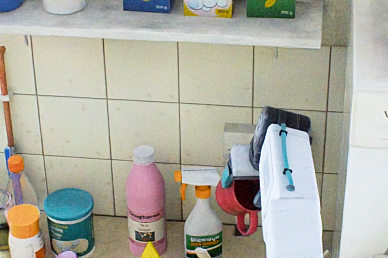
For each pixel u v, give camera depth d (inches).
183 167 88.56
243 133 84.06
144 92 85.00
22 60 84.87
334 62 81.19
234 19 76.06
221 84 83.64
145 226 85.19
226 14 76.14
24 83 86.07
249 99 84.02
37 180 91.41
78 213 84.80
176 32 74.45
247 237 89.63
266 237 54.39
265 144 63.06
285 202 53.95
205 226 85.00
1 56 83.80
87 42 83.15
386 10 67.41
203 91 84.21
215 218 85.16
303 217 53.14
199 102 84.83
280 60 81.74
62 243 85.99
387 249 64.71
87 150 88.92
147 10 77.16
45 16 76.99
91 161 89.50
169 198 90.55
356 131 59.94
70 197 86.68
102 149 88.65
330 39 80.45
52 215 84.50
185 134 86.70
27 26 75.72
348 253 65.17
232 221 91.01
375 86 59.09
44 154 89.76
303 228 52.56
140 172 83.14
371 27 65.34
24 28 75.77
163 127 86.61
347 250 65.05
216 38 74.17
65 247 86.16
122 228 90.92
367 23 65.82
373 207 62.99
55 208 85.40
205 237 85.40
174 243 89.06
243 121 85.24
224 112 85.01
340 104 83.17
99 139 88.13
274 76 82.59
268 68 82.27
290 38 73.48
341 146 77.07
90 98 86.10
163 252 87.64
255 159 66.83
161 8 76.86
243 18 76.18
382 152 60.76
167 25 75.37
